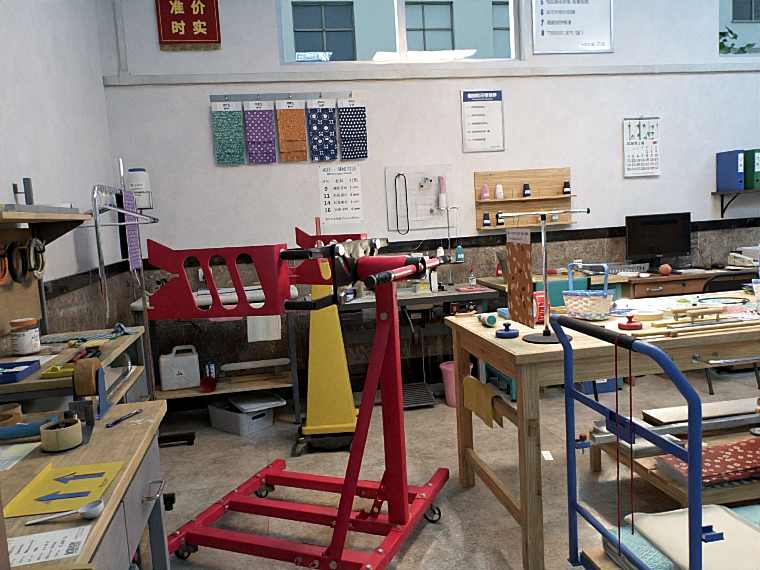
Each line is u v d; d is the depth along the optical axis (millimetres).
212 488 3100
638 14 4765
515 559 2318
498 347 2247
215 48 4239
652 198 4934
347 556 2160
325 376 3470
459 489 2925
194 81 4228
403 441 2344
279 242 4459
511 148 4692
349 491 2182
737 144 5019
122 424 1599
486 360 2535
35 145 2797
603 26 4719
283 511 2556
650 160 4873
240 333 4453
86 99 3703
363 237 2657
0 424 1507
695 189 4993
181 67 4231
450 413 4026
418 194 4585
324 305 2101
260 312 2046
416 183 4575
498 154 4679
